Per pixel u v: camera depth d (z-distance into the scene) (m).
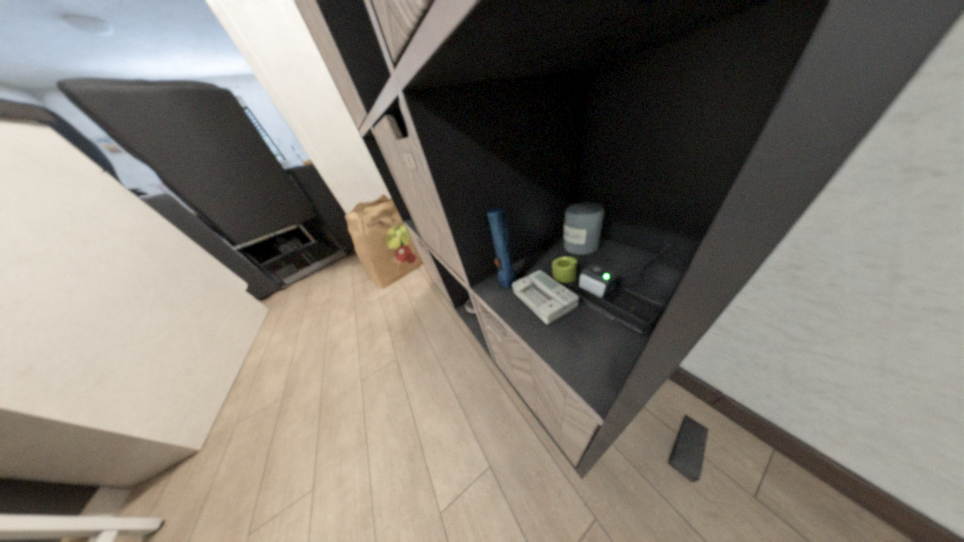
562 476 0.411
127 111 0.770
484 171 0.318
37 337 0.438
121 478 0.508
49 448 0.421
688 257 0.350
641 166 0.345
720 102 0.247
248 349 0.885
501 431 0.492
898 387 0.245
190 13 2.813
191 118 0.884
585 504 0.376
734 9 0.195
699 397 0.466
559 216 0.467
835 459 0.326
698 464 0.372
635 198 0.376
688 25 0.214
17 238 0.484
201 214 1.011
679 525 0.338
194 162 0.931
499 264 0.361
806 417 0.332
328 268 1.445
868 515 0.311
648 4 0.142
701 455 0.384
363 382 0.666
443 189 0.296
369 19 0.381
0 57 2.840
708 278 0.073
